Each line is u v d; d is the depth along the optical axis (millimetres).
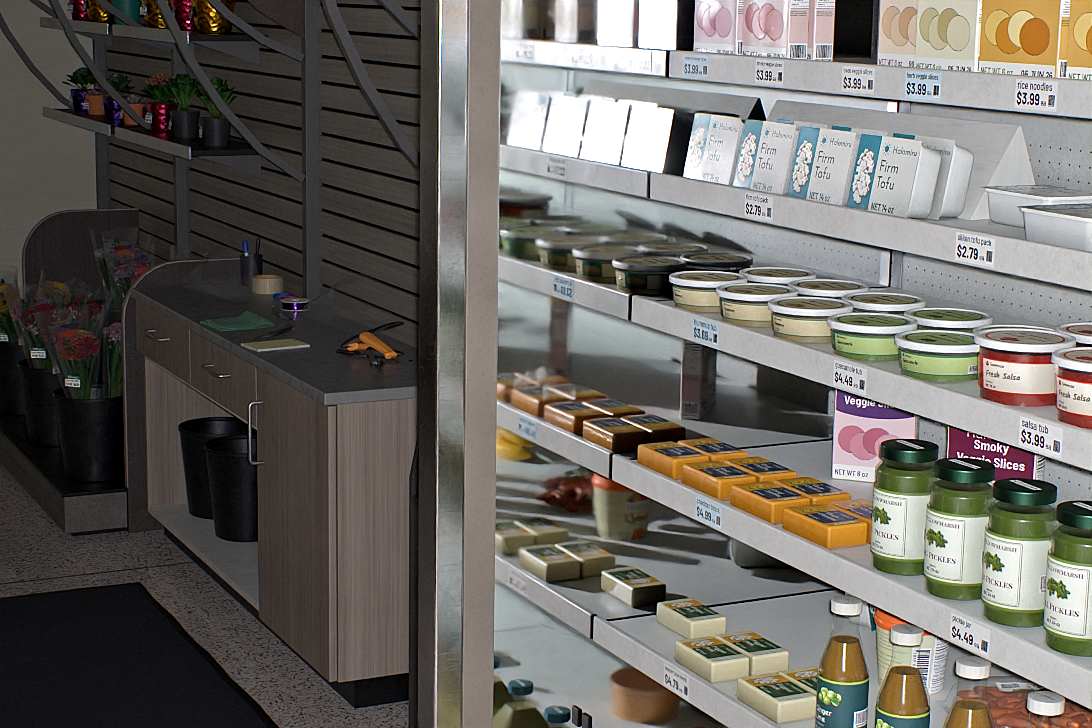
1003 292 3069
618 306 3108
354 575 4845
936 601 2415
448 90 2920
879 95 2586
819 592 3365
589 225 3061
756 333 2791
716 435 3229
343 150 5859
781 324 2790
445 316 2981
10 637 5399
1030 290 3012
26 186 8396
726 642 3000
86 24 7445
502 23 2939
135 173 7990
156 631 5469
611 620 3202
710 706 2864
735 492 2865
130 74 8003
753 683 2818
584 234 3060
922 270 3249
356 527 4825
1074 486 2953
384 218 5603
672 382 3175
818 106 3031
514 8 2944
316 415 4821
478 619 3100
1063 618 2247
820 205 2675
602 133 3043
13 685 5034
